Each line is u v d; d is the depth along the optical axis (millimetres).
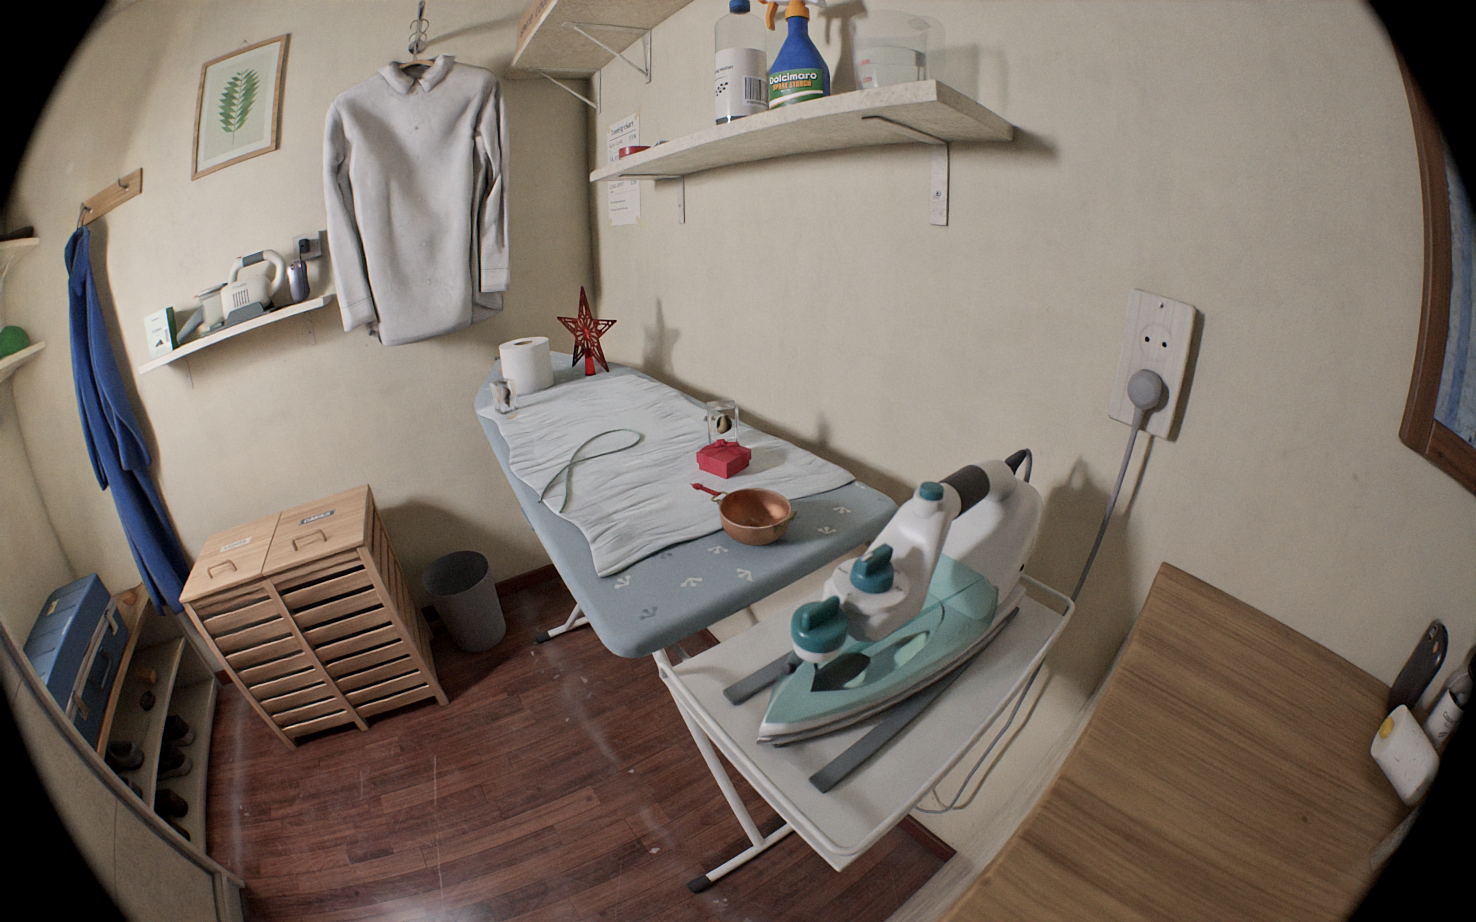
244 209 721
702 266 969
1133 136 300
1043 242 431
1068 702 514
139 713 448
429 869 681
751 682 356
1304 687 178
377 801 807
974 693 332
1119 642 445
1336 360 185
